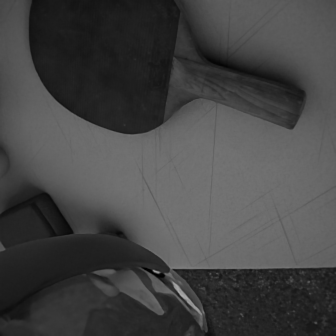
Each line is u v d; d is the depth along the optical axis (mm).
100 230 490
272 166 368
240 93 320
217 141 379
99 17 357
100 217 481
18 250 88
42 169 485
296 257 399
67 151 457
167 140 400
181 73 340
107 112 399
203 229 429
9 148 492
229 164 384
